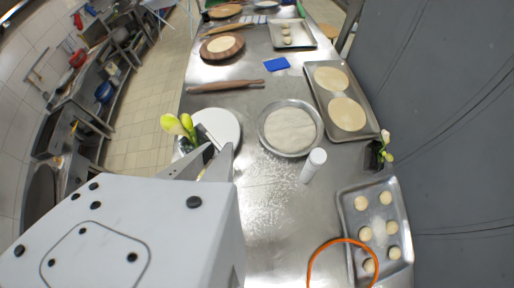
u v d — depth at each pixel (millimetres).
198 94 762
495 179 149
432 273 298
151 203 57
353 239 431
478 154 205
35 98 841
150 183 70
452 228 269
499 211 123
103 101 1765
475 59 167
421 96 392
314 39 859
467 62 194
